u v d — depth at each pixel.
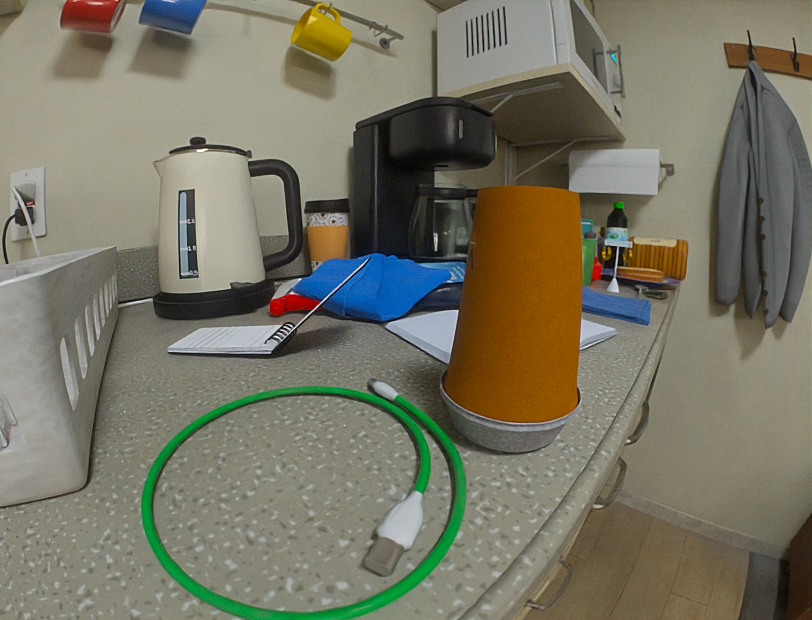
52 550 0.058
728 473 0.691
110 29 0.257
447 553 0.094
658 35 0.630
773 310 0.523
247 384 0.210
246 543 0.092
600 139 0.872
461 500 0.112
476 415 0.139
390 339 0.303
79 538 0.070
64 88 0.280
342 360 0.255
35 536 0.058
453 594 0.078
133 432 0.142
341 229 0.574
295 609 0.071
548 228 0.120
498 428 0.134
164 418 0.160
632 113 0.792
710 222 0.697
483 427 0.141
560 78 0.515
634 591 0.626
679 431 0.837
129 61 0.344
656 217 0.822
